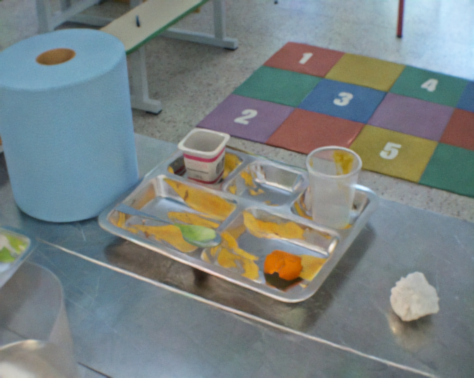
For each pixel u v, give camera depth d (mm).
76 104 952
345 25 3941
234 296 916
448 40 3776
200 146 1128
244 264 965
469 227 1011
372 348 835
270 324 876
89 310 901
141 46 2869
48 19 3195
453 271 937
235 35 3855
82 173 1009
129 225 1039
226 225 985
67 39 1059
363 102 3198
